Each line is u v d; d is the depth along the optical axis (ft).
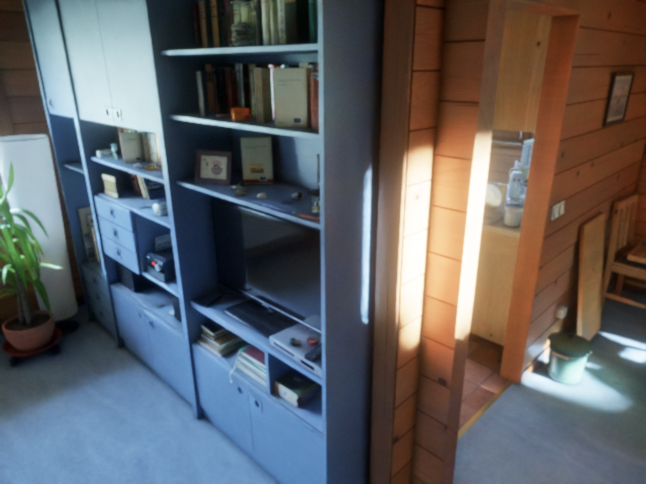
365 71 4.697
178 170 7.022
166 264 8.336
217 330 7.782
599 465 7.467
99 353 10.442
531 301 8.720
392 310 5.499
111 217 9.056
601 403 8.819
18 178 9.693
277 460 6.849
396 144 4.872
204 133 7.182
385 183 5.101
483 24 4.489
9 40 10.193
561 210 8.562
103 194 9.369
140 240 8.644
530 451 7.735
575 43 7.198
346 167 4.836
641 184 12.409
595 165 9.540
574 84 7.665
